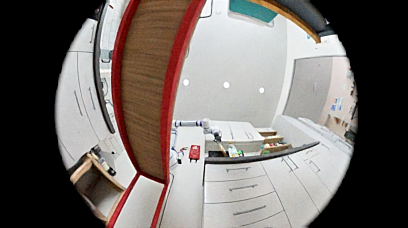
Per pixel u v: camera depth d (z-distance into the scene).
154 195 0.576
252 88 1.790
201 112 2.052
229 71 1.662
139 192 0.544
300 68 1.436
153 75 0.228
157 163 0.418
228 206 0.280
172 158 0.681
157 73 0.226
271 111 2.014
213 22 1.213
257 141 1.227
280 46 1.296
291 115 2.057
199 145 1.446
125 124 0.309
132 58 0.198
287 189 0.285
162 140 0.292
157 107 0.272
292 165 0.451
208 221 0.208
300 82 1.604
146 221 0.289
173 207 0.508
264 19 0.300
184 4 0.132
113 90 0.210
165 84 0.211
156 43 0.186
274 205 0.224
